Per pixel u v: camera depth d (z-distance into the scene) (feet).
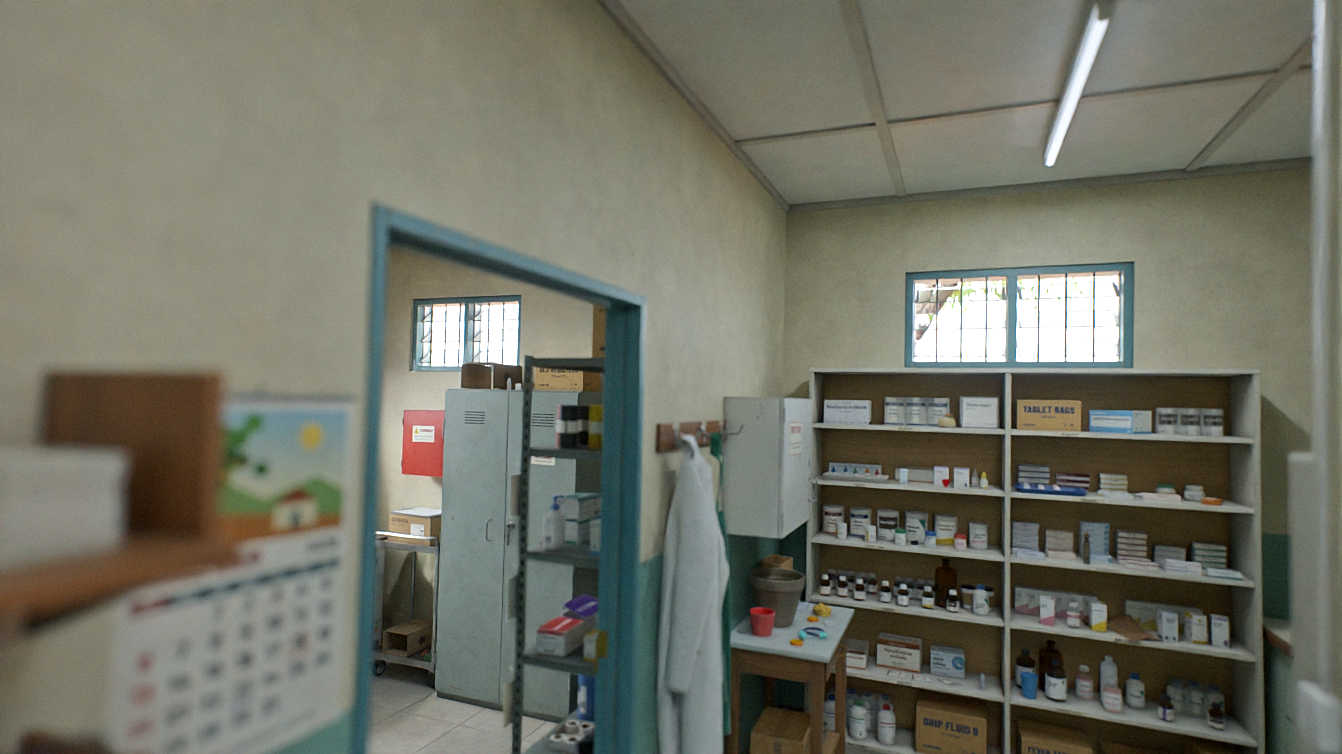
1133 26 6.656
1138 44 6.978
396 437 16.011
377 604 15.174
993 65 7.428
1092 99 8.118
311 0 3.496
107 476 2.092
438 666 13.489
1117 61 7.317
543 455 8.081
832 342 12.390
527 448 8.148
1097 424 10.420
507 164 4.979
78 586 1.780
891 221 12.086
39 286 2.493
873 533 11.266
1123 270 10.847
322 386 3.564
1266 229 10.161
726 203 9.569
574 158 5.830
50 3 2.525
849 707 11.704
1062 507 10.956
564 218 5.692
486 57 4.755
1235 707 10.003
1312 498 4.475
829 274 12.451
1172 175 10.539
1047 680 10.387
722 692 8.391
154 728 2.856
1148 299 10.654
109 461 2.085
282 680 3.376
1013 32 6.778
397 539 14.363
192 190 2.968
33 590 1.697
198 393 2.200
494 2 4.833
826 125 9.080
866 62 7.318
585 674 7.779
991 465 11.347
